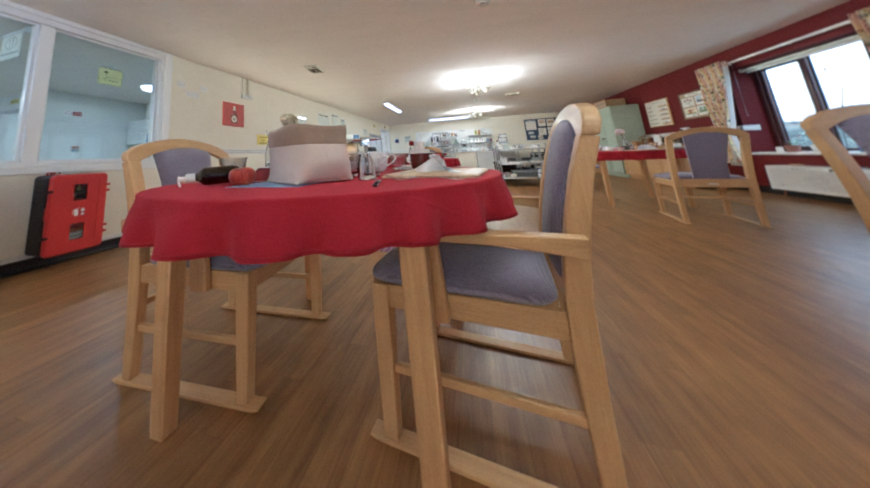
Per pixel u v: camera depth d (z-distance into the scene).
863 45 2.521
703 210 2.561
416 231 0.449
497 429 0.632
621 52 3.461
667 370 0.775
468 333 0.957
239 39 2.606
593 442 0.475
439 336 0.964
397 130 10.392
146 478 0.565
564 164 0.638
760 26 2.858
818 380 0.721
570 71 4.216
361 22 2.386
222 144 3.344
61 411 0.732
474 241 0.547
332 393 0.750
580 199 0.522
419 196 0.478
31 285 1.558
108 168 2.251
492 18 2.422
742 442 0.582
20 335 1.083
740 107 3.500
